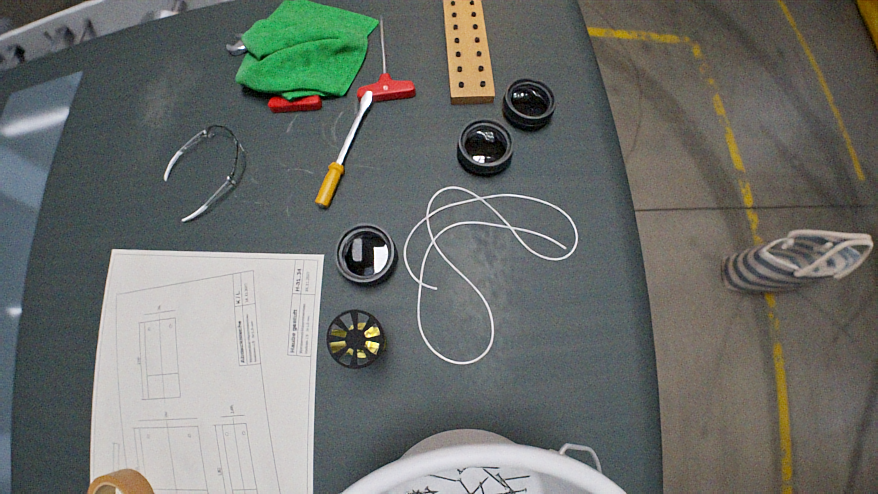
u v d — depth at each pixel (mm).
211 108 653
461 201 595
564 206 592
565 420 510
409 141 623
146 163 628
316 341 544
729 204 1490
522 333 544
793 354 1312
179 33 714
